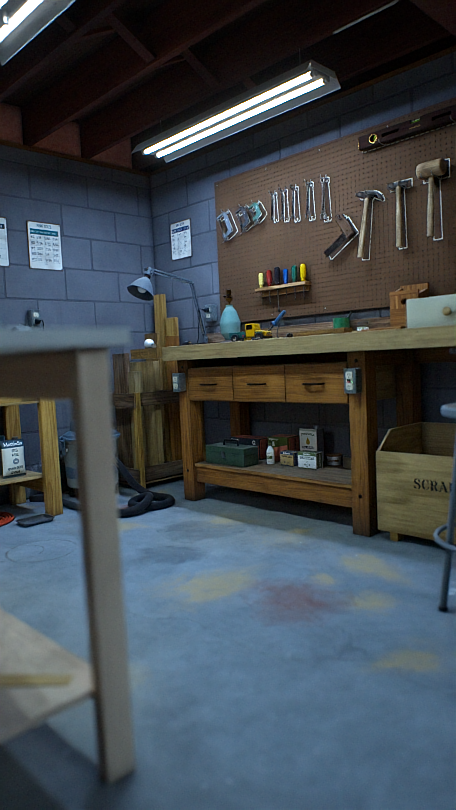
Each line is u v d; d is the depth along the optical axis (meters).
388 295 2.926
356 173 2.991
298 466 3.051
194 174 3.874
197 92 3.066
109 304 3.999
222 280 3.739
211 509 3.164
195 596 2.002
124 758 1.137
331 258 3.144
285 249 3.359
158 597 2.008
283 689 1.412
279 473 2.935
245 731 1.258
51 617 1.885
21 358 1.281
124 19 2.721
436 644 1.590
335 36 2.914
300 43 2.584
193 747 1.213
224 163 3.675
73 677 1.173
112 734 1.116
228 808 1.040
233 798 1.064
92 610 1.095
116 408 3.928
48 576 2.260
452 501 1.770
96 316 3.929
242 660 1.559
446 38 2.786
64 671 1.198
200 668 1.528
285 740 1.221
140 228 4.164
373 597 1.918
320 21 2.501
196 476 3.369
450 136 2.634
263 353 2.771
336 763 1.143
